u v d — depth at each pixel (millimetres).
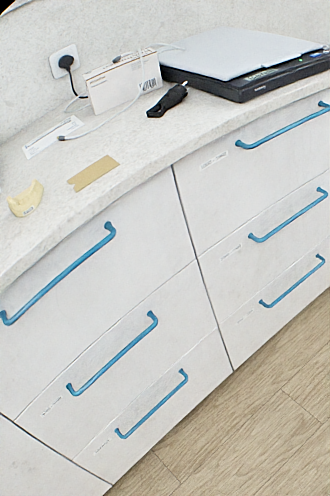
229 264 970
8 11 435
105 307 723
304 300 1411
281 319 1362
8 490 704
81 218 543
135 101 725
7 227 518
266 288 1172
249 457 1252
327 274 1428
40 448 750
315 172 1003
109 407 898
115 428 961
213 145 695
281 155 863
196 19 901
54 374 692
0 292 478
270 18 1090
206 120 656
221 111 674
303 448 1275
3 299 507
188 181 706
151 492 1170
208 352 1127
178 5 818
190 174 699
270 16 1082
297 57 736
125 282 731
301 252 1202
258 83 674
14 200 517
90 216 556
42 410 706
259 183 870
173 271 827
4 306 515
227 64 687
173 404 1132
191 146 634
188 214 762
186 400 1179
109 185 558
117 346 812
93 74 631
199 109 682
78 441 858
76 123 691
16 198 530
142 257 731
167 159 612
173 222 743
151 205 671
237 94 664
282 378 1397
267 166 852
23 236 504
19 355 591
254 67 679
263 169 849
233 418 1316
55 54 647
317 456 1264
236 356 1269
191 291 916
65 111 730
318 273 1370
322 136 926
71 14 598
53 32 599
